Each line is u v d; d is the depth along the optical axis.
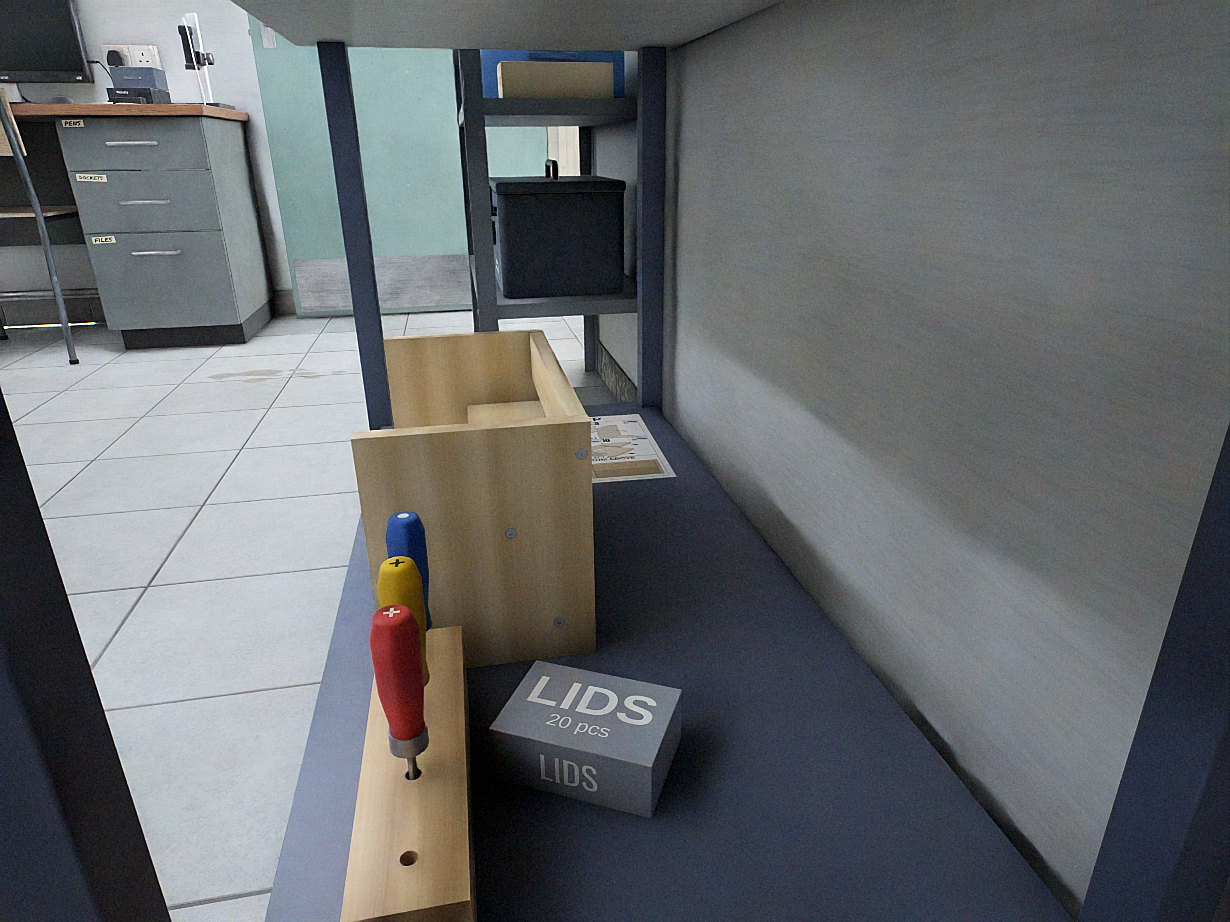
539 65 1.355
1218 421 0.411
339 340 2.716
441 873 0.450
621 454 1.250
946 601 0.667
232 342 2.673
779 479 1.010
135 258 2.457
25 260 2.895
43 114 2.248
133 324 2.526
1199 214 0.412
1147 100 0.436
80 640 0.266
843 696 0.698
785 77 0.892
